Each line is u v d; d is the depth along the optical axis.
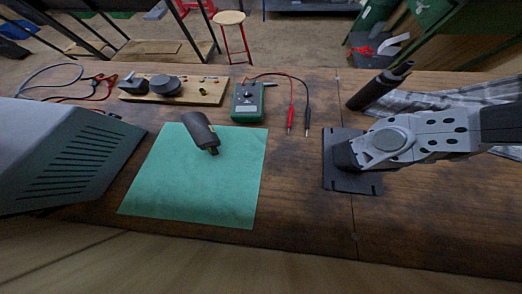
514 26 0.687
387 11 1.597
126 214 0.259
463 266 0.210
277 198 0.262
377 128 0.175
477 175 0.266
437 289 0.176
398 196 0.256
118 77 0.434
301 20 2.189
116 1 1.054
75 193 0.228
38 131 0.187
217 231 0.242
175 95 0.367
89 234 0.228
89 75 0.444
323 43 1.899
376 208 0.248
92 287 0.137
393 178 0.270
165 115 0.360
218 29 2.164
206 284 0.153
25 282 0.136
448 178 0.266
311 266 0.199
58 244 0.197
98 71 0.452
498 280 0.206
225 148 0.311
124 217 0.257
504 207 0.242
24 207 0.182
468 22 0.688
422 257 0.216
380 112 0.330
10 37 2.219
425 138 0.120
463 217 0.237
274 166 0.289
